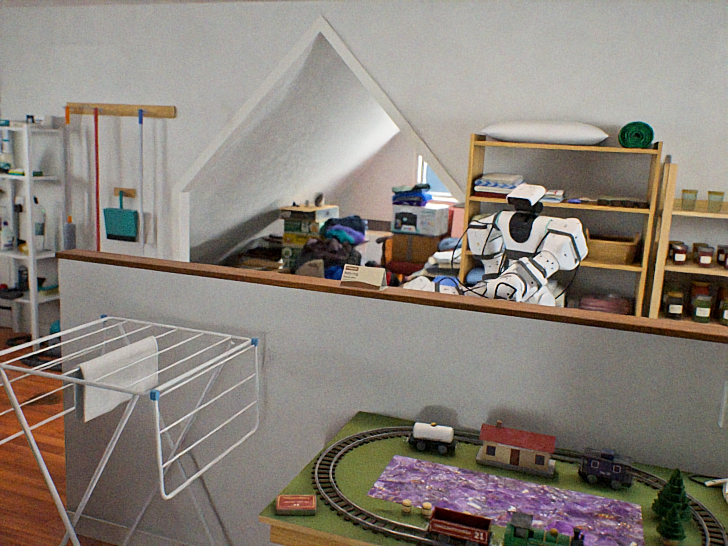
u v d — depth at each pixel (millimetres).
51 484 1805
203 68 4300
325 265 5738
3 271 5150
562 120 3385
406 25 3829
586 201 3486
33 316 4680
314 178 6489
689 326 1820
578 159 3640
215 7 4204
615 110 3539
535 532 1346
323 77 4608
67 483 2606
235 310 2227
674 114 3450
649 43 3436
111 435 2493
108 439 2501
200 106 4351
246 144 4621
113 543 2567
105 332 2424
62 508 1807
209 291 2249
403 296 2020
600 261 3365
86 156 4714
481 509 1568
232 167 4785
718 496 1688
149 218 4623
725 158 3406
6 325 5230
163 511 2469
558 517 1550
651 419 1842
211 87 4303
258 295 2189
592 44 3525
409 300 2015
